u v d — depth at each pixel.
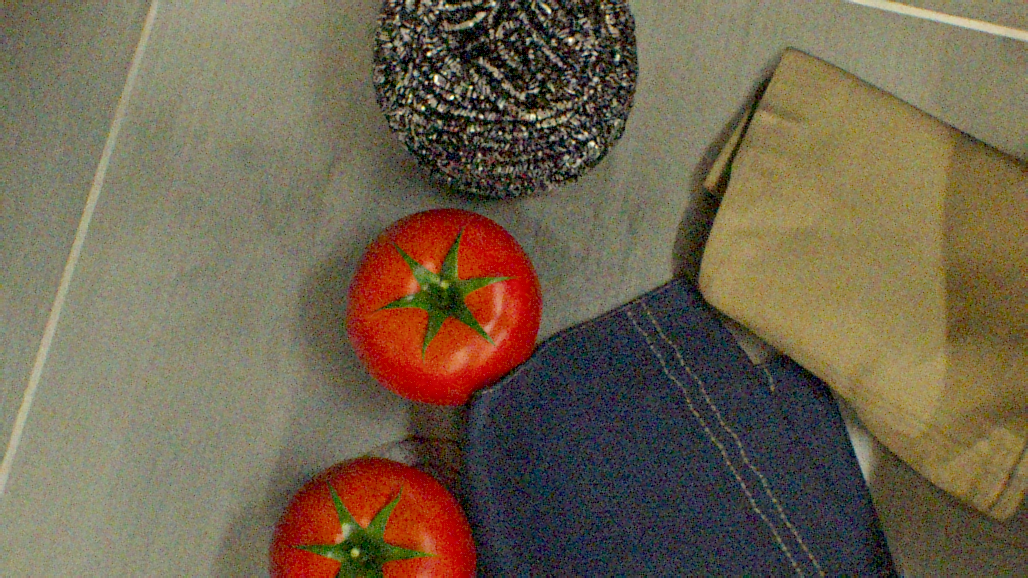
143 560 0.506
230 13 0.557
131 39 0.543
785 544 0.503
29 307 0.504
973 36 0.561
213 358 0.524
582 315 0.531
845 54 0.558
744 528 0.504
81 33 0.494
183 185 0.540
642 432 0.512
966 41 0.561
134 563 0.506
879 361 0.504
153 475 0.514
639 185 0.544
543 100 0.502
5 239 0.470
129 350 0.524
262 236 0.536
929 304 0.512
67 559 0.506
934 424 0.501
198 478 0.514
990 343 0.509
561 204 0.541
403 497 0.469
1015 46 0.560
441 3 0.501
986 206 0.531
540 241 0.538
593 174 0.544
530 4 0.508
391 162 0.544
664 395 0.516
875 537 0.509
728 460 0.510
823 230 0.519
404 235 0.492
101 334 0.526
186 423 0.518
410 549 0.461
